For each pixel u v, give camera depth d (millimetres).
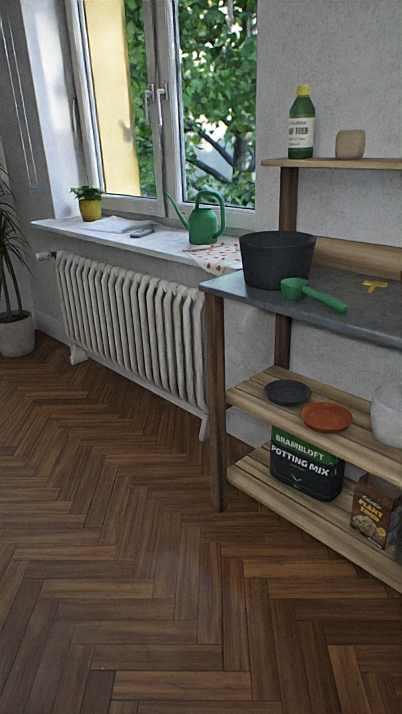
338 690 1167
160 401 2451
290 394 1538
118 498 1813
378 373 1509
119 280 2215
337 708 1131
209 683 1194
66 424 2293
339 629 1308
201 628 1327
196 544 1597
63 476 1944
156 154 2260
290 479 1611
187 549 1580
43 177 2691
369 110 1270
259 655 1253
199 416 2297
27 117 2606
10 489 1885
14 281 2977
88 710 1149
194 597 1416
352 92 1288
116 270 2246
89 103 2567
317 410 1446
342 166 1223
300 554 1542
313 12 1295
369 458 1237
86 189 2548
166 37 1985
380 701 1141
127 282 2174
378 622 1322
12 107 2693
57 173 2672
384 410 1234
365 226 1383
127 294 2190
